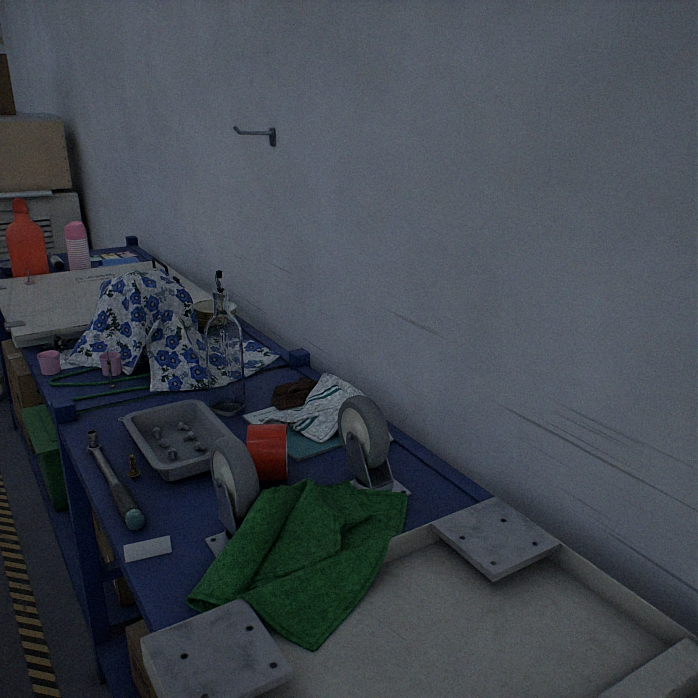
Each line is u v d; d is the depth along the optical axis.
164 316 1.510
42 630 1.766
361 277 1.459
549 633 0.849
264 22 1.612
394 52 1.219
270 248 1.825
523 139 1.002
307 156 1.559
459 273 1.182
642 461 0.931
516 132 1.011
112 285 1.650
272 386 1.528
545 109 0.957
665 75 0.799
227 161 1.962
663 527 0.922
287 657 0.808
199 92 2.043
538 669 0.796
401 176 1.271
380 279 1.398
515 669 0.796
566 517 1.074
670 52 0.788
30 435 2.026
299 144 1.580
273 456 1.114
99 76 3.005
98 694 1.585
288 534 0.969
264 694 0.759
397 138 1.259
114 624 1.629
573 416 1.021
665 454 0.897
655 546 0.939
